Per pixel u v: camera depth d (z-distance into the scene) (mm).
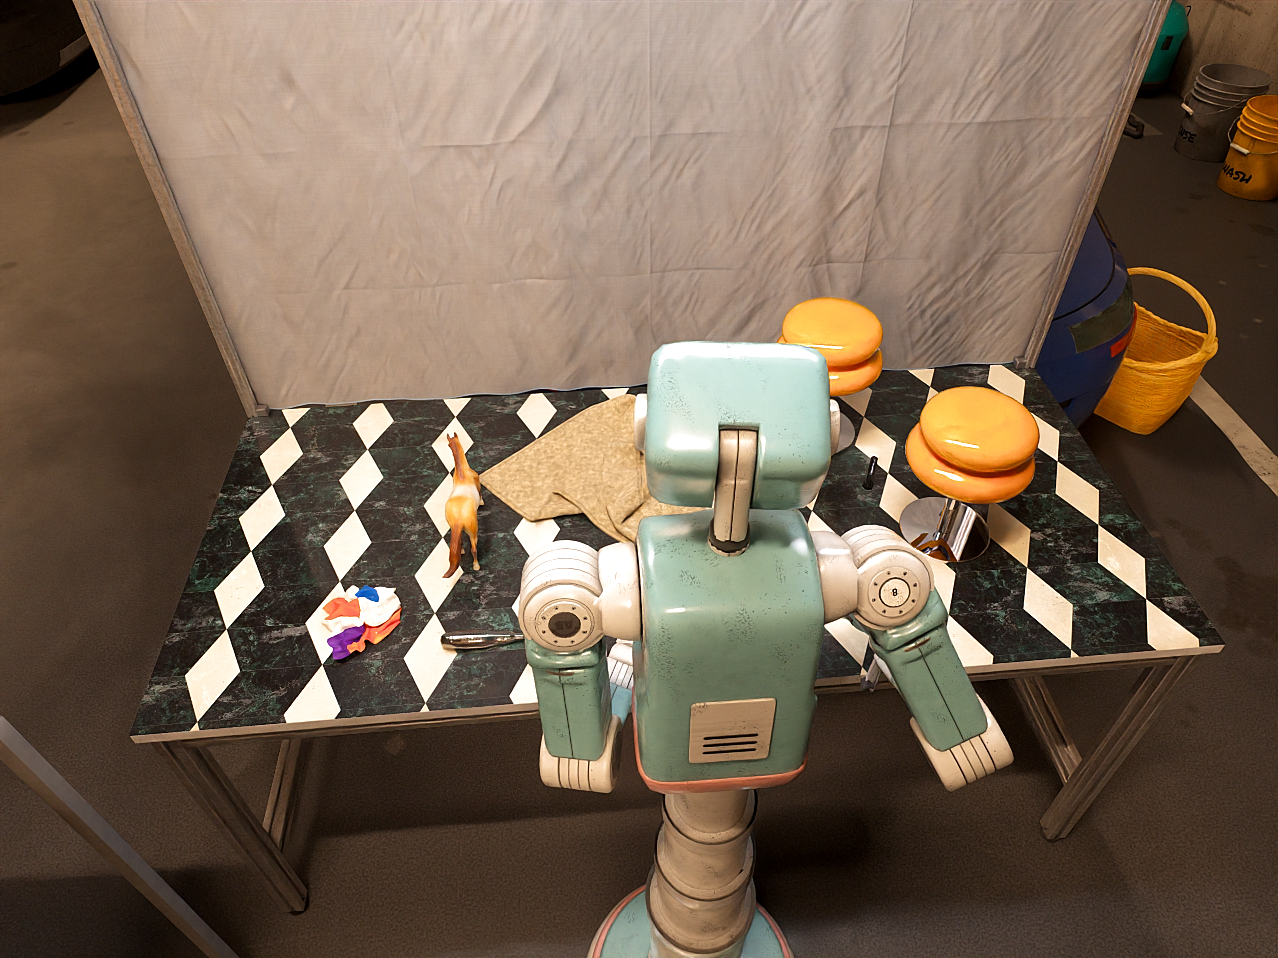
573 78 1375
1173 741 1997
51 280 3520
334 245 1536
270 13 1274
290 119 1381
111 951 1695
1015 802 1896
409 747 2004
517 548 1481
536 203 1513
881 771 1951
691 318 1712
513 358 1729
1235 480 2617
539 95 1384
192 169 1413
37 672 2162
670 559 761
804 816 1877
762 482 682
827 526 1511
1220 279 3442
